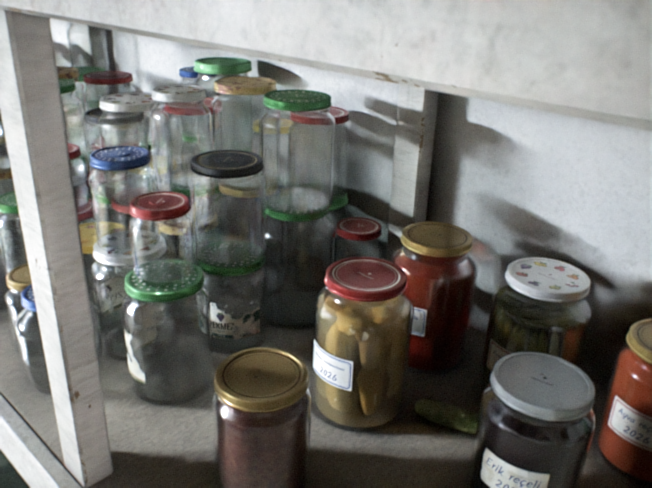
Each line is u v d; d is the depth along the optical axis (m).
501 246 0.825
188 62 1.193
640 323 0.628
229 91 0.820
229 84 0.836
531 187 0.772
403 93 0.815
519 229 0.799
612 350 0.757
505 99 0.169
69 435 0.585
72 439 0.582
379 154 0.926
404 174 0.850
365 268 0.670
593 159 0.709
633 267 0.712
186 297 0.668
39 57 0.447
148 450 0.644
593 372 0.782
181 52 1.199
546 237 0.776
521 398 0.514
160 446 0.649
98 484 0.601
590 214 0.729
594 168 0.711
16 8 0.364
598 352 0.770
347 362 0.640
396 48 0.187
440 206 0.875
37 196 0.478
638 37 0.141
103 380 0.746
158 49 1.250
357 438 0.669
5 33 0.433
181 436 0.664
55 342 0.540
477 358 0.810
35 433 0.663
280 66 1.021
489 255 0.841
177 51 1.208
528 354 0.573
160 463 0.628
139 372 0.696
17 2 0.360
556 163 0.741
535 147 0.754
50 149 0.473
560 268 0.682
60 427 0.598
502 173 0.794
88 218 0.905
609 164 0.699
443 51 0.176
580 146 0.716
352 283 0.637
